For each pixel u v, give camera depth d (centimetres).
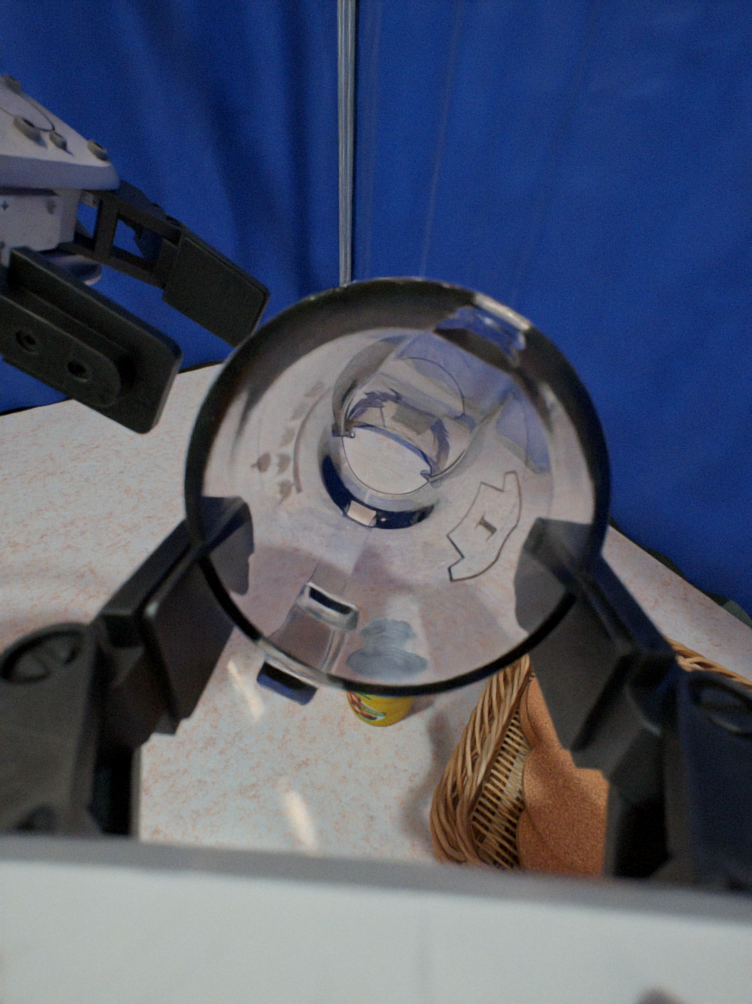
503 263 61.0
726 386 43.6
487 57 50.6
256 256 81.0
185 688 7.0
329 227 84.8
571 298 55.0
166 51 56.4
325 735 38.8
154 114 59.9
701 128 37.3
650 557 57.0
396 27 58.4
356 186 80.4
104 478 61.6
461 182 60.3
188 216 70.0
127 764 6.0
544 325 59.3
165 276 16.6
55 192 13.0
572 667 7.0
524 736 38.2
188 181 66.9
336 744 38.3
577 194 48.6
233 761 36.9
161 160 63.7
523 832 31.0
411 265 77.6
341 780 36.4
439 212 64.4
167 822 33.6
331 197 81.0
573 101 45.0
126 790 5.7
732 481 46.7
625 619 6.0
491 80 51.6
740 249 38.6
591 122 44.3
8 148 10.6
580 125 45.0
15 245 12.3
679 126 38.8
